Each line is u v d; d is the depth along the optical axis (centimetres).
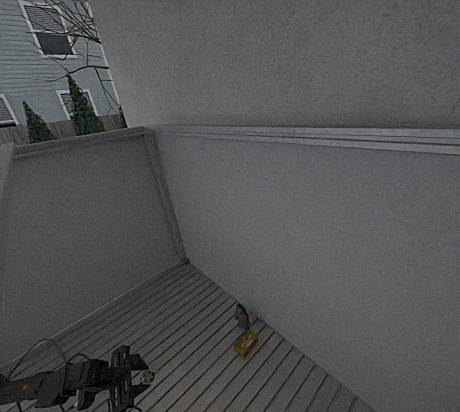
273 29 55.3
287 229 72.8
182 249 153.3
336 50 47.1
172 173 120.8
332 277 66.7
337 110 51.5
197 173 101.3
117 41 119.5
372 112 46.6
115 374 55.5
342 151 50.3
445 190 39.8
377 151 45.2
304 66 53.2
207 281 137.8
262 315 108.1
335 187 54.9
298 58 53.5
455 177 38.1
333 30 46.2
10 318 100.8
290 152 60.5
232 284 119.3
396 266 51.4
